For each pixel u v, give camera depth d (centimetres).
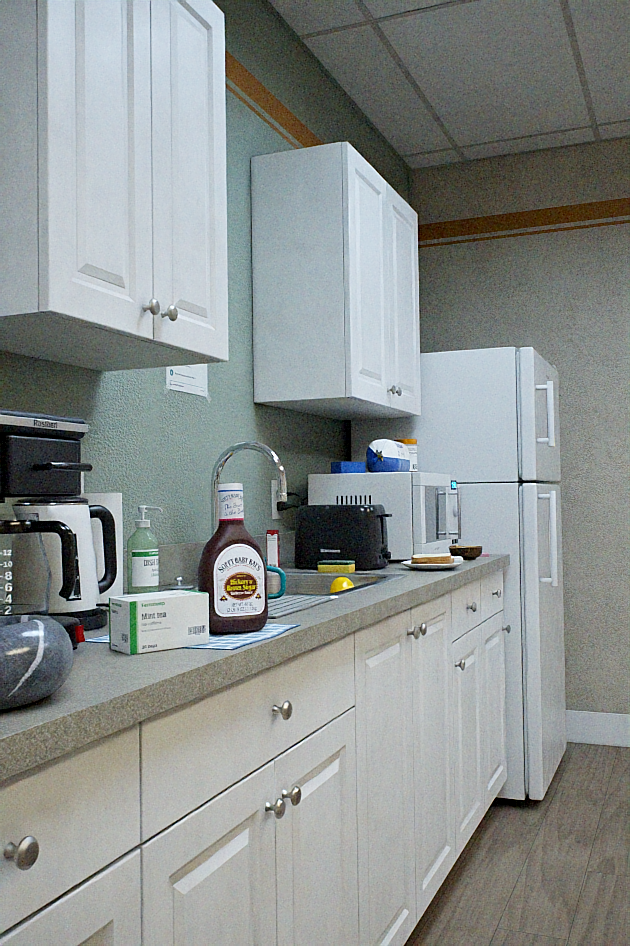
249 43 283.4
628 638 404.7
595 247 413.7
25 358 183.0
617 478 408.0
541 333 422.1
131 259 162.3
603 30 314.1
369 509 264.3
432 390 339.5
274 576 254.4
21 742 85.7
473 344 434.1
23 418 121.0
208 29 191.6
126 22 163.3
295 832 151.4
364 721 183.3
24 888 89.2
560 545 383.1
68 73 146.0
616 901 250.9
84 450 200.3
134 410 218.9
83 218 149.2
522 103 372.0
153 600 128.9
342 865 171.8
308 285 273.4
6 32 144.3
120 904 104.0
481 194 434.2
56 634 97.3
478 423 332.7
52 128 141.9
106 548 164.9
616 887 259.8
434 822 231.2
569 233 418.3
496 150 422.9
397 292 313.4
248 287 278.5
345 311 268.9
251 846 136.9
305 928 153.3
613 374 409.6
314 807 158.2
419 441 341.0
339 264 269.8
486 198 433.2
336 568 254.8
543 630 332.4
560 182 420.3
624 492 406.7
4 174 143.8
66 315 144.4
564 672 385.1
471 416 333.8
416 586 215.6
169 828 114.5
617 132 403.8
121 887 104.3
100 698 99.3
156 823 111.4
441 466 337.6
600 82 354.0
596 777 360.2
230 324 266.7
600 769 370.5
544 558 339.1
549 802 331.9
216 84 193.1
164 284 171.6
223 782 127.6
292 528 305.1
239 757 132.3
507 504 328.1
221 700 127.6
